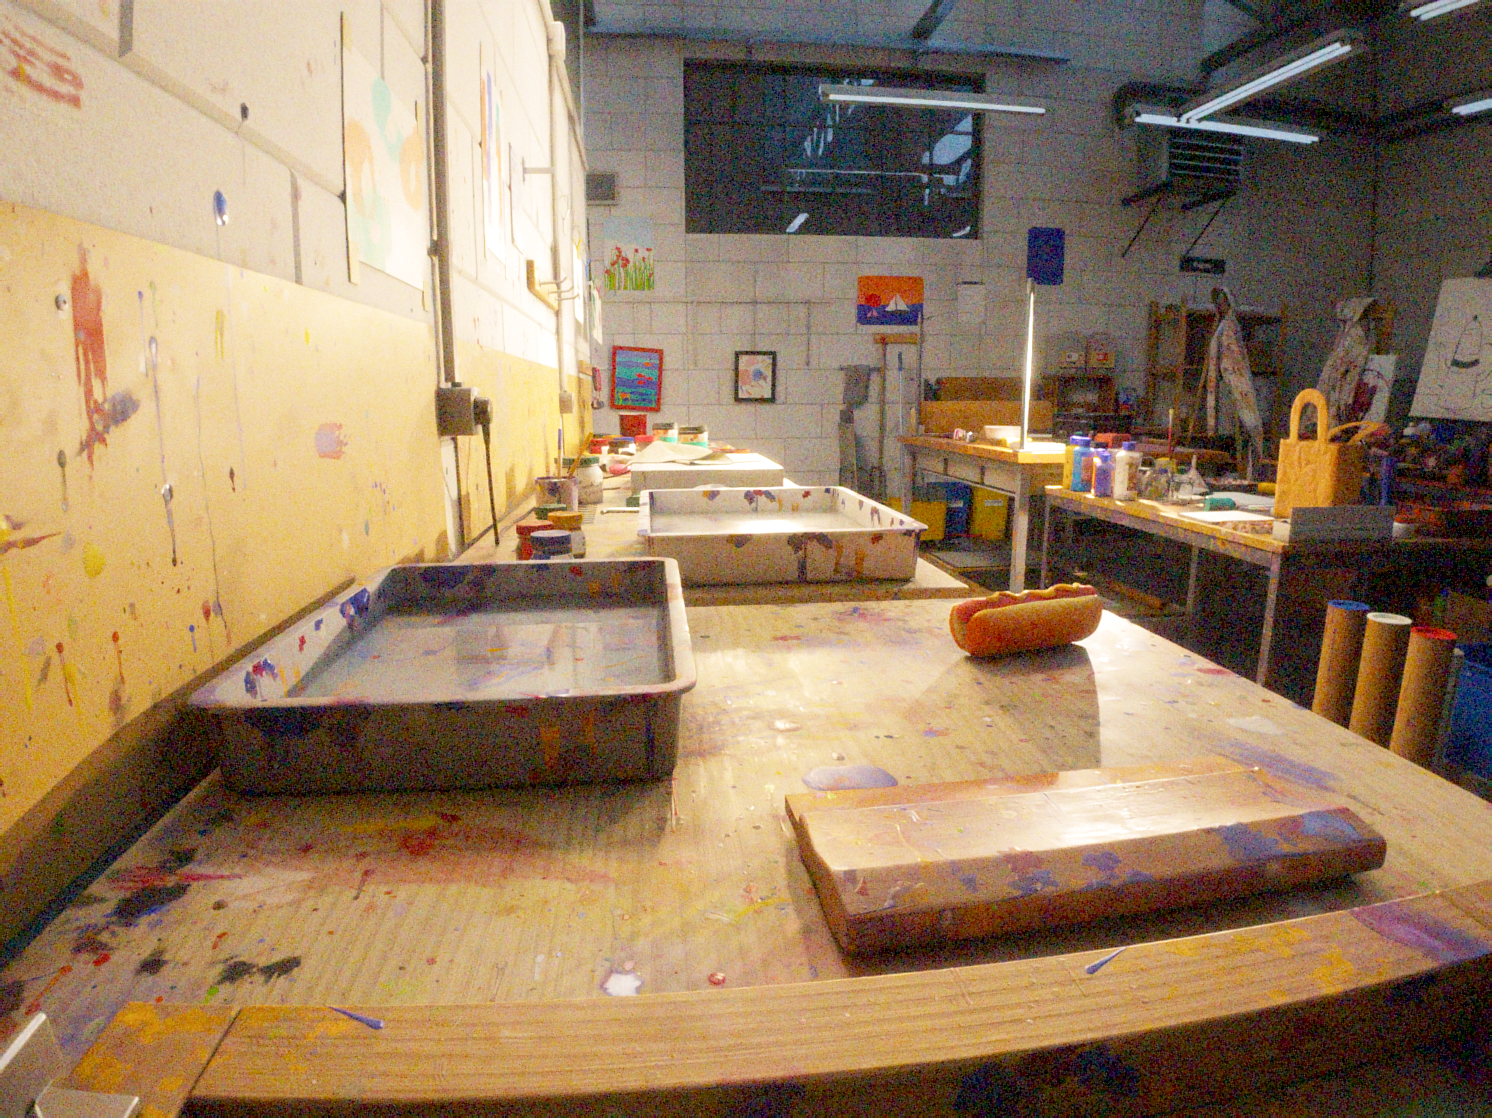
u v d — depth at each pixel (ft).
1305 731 1.713
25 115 1.047
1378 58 19.399
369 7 2.597
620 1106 0.684
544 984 0.999
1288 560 5.976
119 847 1.295
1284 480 7.171
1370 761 1.550
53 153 1.127
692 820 1.403
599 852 1.304
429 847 1.314
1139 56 18.972
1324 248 20.454
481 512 4.404
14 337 1.053
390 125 2.873
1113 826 1.220
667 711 1.506
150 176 1.410
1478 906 0.863
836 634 2.492
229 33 1.667
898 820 1.263
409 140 3.123
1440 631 4.915
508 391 5.350
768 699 1.961
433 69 3.383
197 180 1.583
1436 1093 0.725
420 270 3.314
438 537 3.500
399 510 2.960
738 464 6.283
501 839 1.342
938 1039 0.740
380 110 2.752
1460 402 13.143
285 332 2.007
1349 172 20.100
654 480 5.863
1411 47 18.199
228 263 1.734
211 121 1.639
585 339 12.365
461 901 1.170
